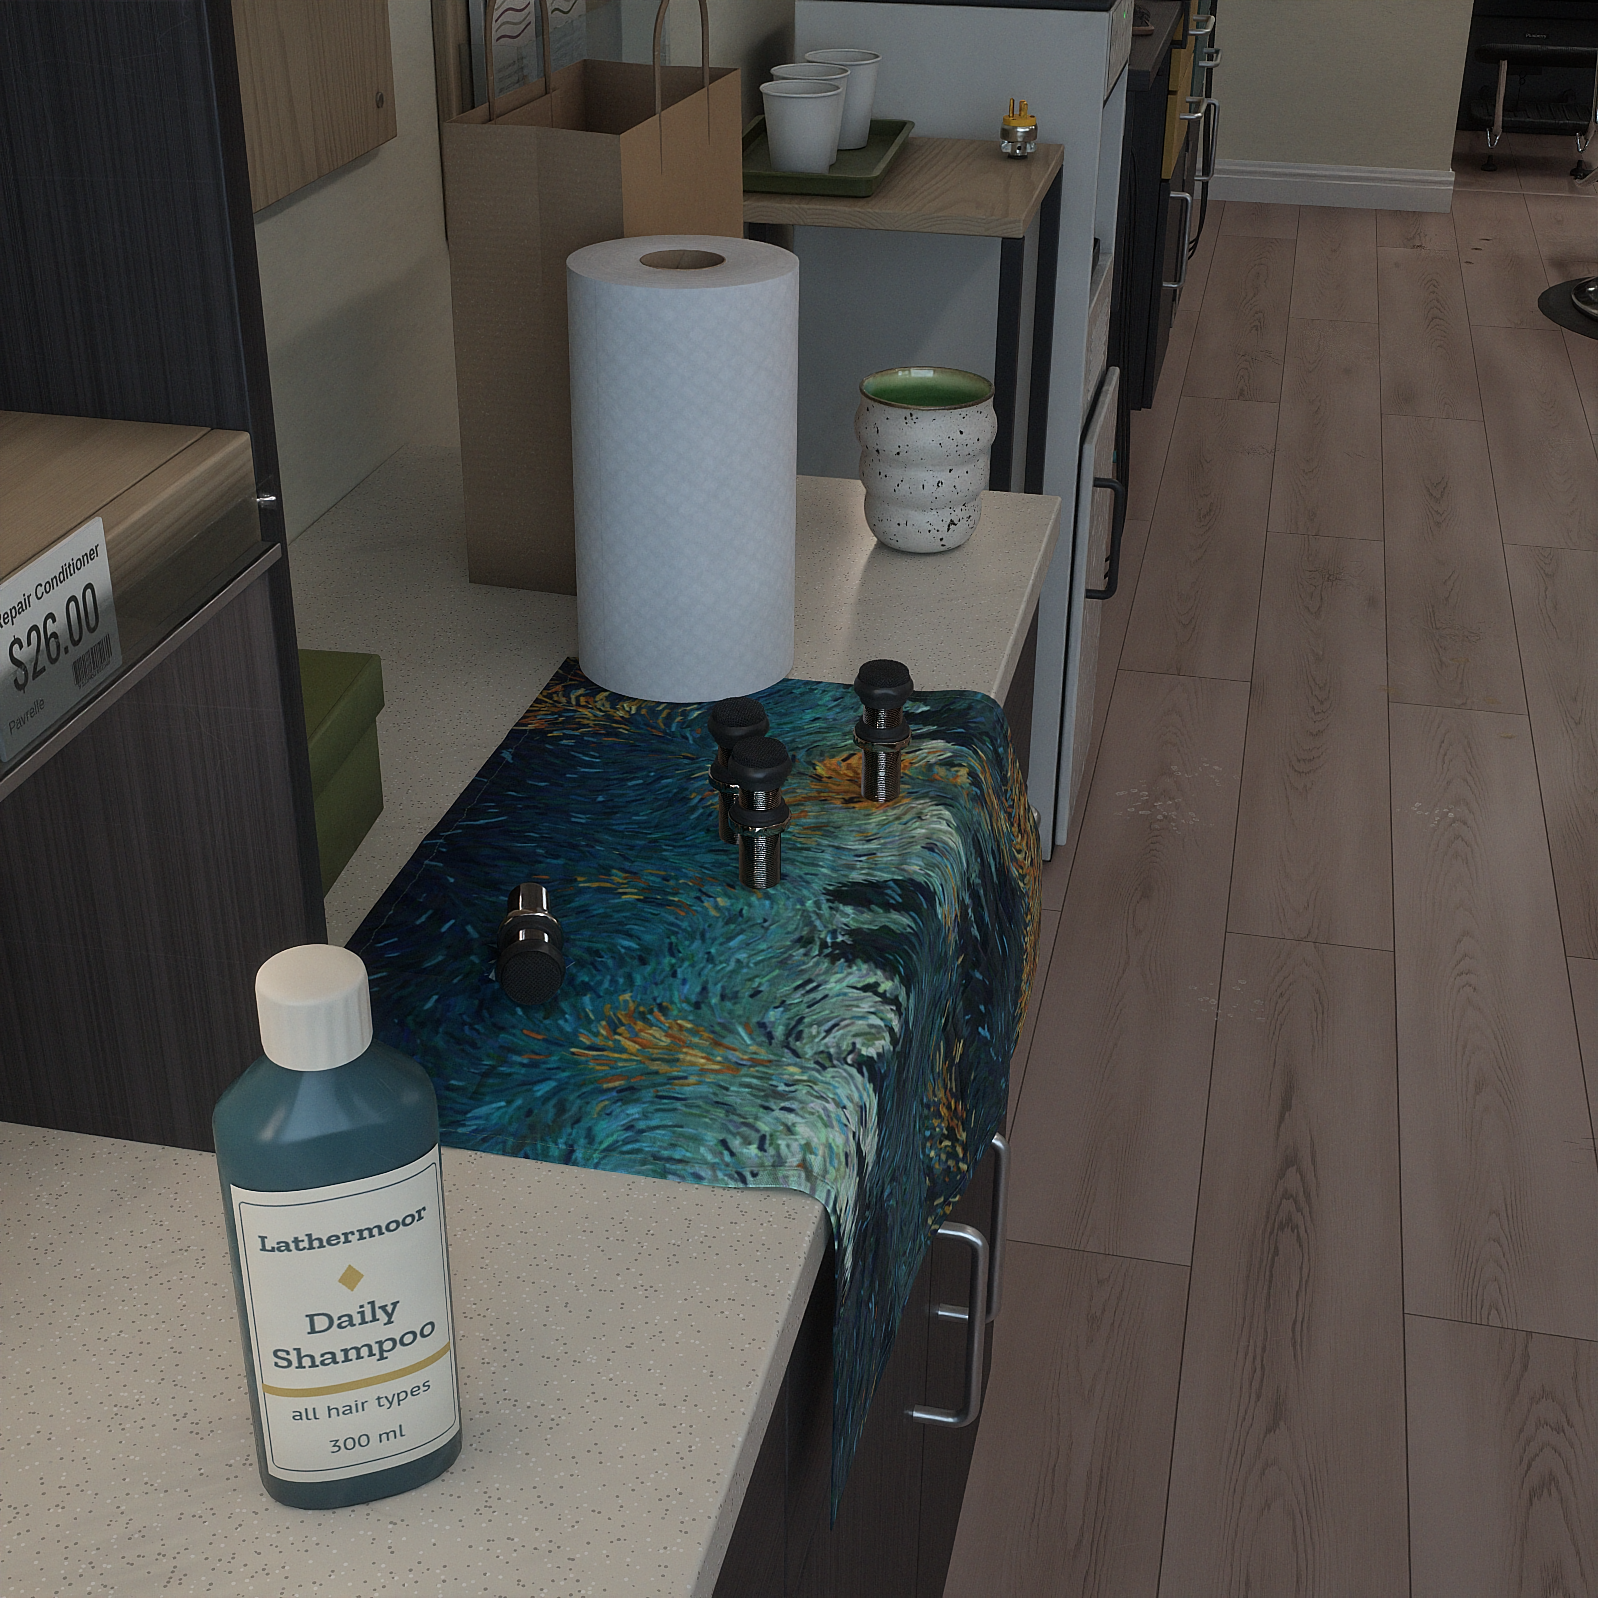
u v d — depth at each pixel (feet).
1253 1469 6.321
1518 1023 8.331
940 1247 4.598
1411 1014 8.380
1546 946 8.813
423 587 4.607
